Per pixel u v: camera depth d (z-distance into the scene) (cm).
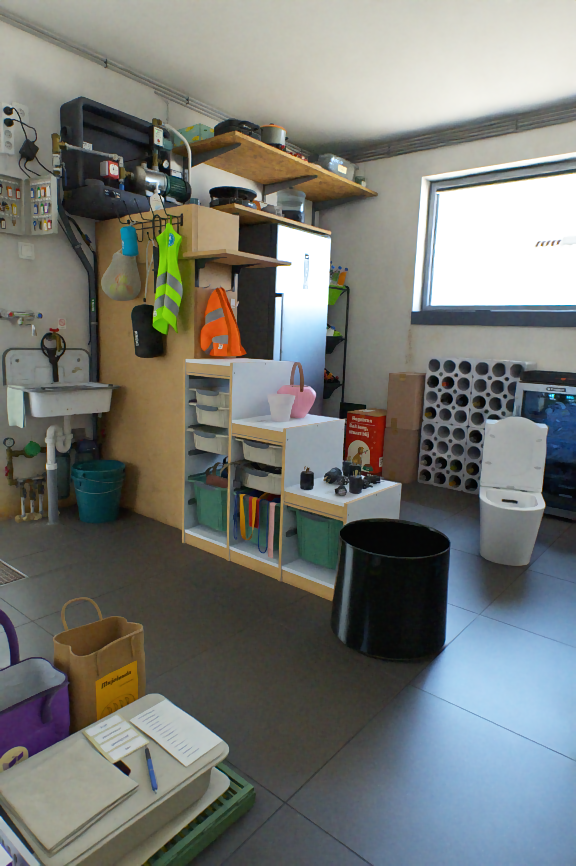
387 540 220.4
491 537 268.3
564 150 359.6
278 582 242.6
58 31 290.5
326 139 433.3
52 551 266.8
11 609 210.7
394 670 181.1
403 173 431.4
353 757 142.7
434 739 150.3
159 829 113.8
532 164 383.0
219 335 279.7
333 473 243.9
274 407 249.3
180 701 161.8
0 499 304.0
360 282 465.9
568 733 154.7
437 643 190.6
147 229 291.5
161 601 221.5
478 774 138.7
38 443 316.5
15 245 292.4
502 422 285.6
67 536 286.8
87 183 292.6
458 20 266.8
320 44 293.4
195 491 276.2
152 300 297.8
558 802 131.1
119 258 291.3
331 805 127.8
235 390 251.5
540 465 281.4
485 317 401.0
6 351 294.1
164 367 297.3
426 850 117.4
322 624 208.4
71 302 320.5
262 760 140.6
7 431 302.1
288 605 222.4
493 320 397.6
